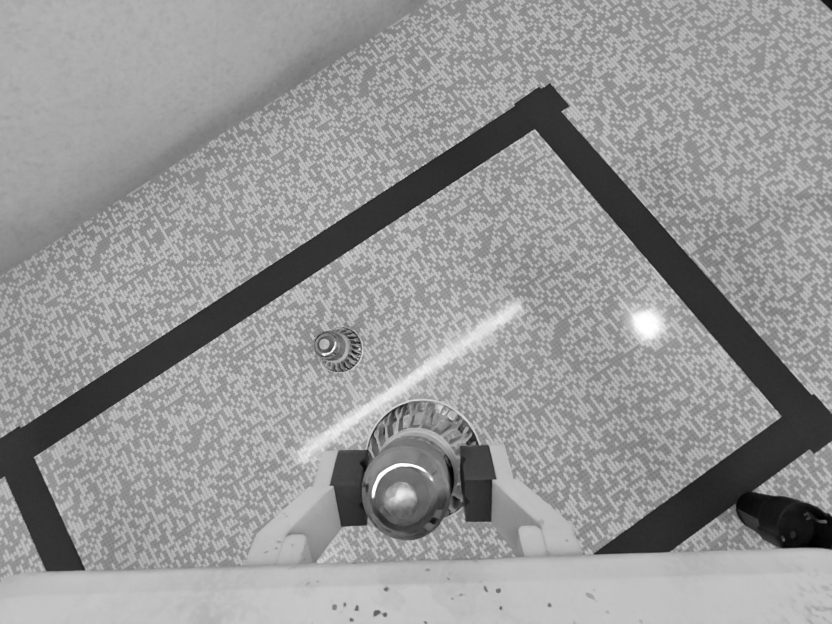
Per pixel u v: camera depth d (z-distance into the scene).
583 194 0.444
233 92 0.519
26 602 0.089
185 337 0.449
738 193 0.433
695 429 0.398
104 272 0.469
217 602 0.086
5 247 0.521
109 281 0.467
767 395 0.398
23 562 0.422
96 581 0.093
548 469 0.402
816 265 0.415
